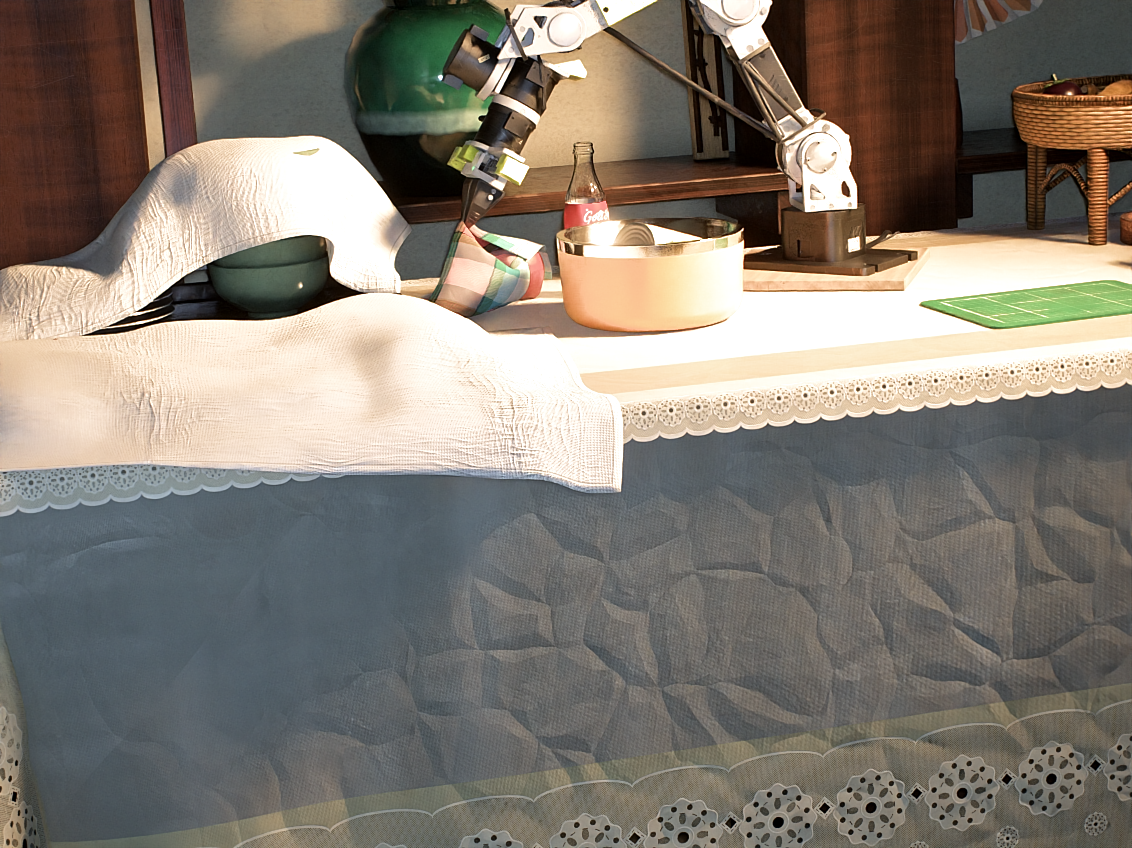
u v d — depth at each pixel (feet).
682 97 10.906
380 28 9.782
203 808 7.030
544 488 7.158
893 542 7.504
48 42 9.227
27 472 6.711
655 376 7.534
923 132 10.271
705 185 10.091
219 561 6.931
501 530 7.148
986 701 7.708
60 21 9.223
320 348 7.533
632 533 7.263
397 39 9.712
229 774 7.043
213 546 6.918
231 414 7.012
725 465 7.300
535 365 7.668
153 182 8.523
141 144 9.399
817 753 7.582
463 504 7.100
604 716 7.359
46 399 6.967
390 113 9.762
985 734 7.731
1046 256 9.367
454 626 7.170
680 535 7.307
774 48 10.368
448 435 6.970
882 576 7.518
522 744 7.303
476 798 7.300
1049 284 8.767
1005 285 8.794
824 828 7.643
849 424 7.383
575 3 8.938
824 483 7.401
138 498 6.834
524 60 8.749
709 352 7.870
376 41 9.766
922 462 7.476
